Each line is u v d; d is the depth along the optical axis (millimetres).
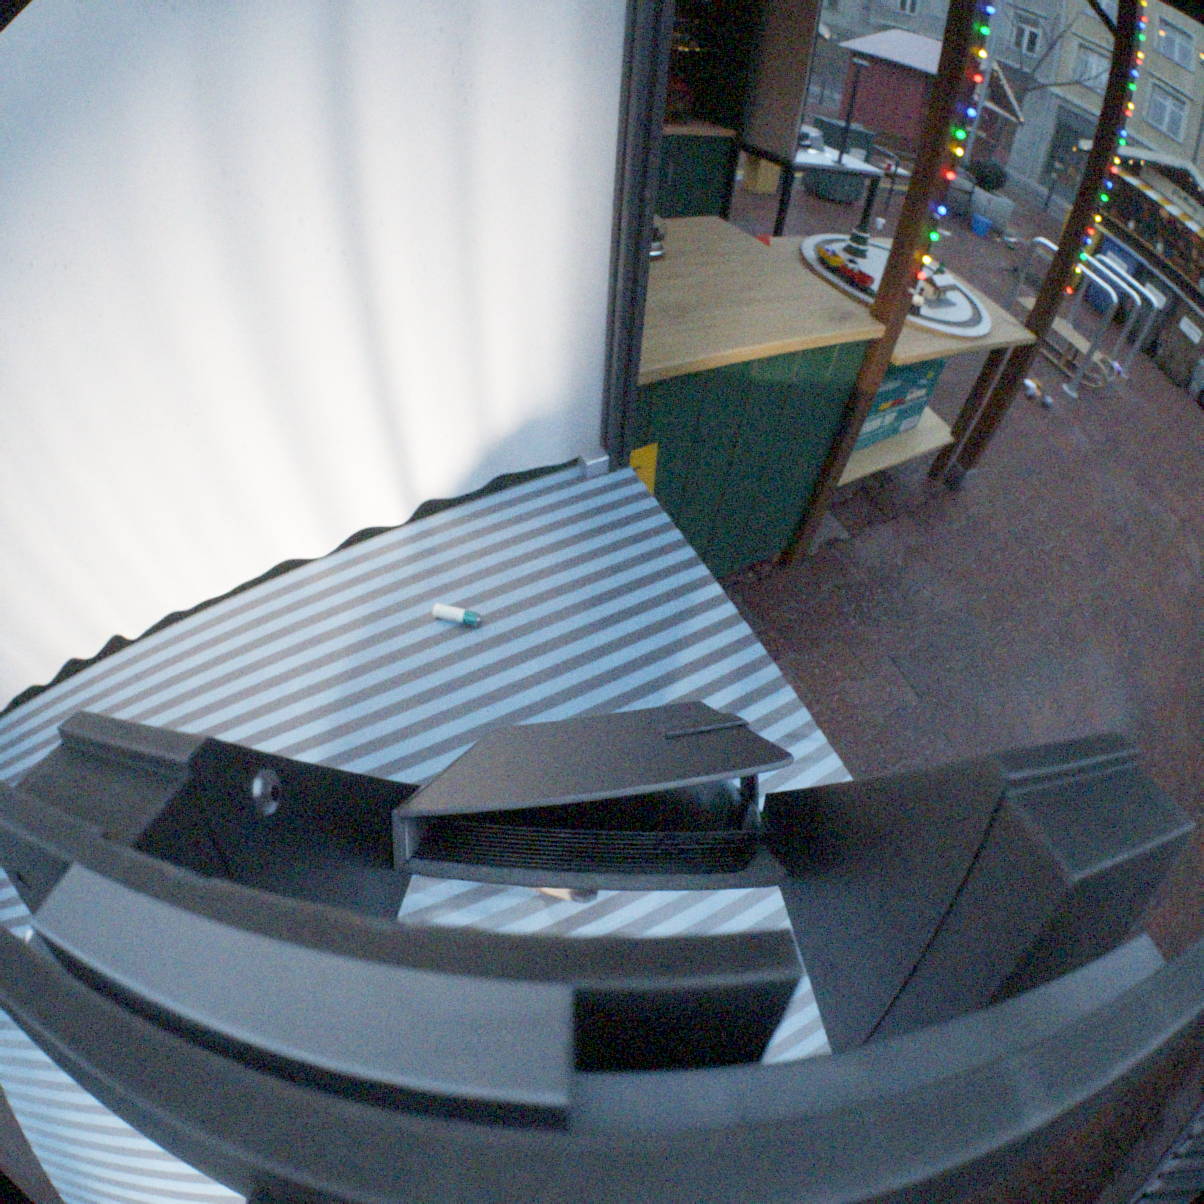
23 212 171
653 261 1118
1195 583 1919
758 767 109
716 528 1413
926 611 1708
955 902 53
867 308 1293
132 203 250
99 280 276
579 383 655
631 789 108
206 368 410
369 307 459
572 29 307
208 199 286
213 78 205
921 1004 54
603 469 729
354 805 90
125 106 175
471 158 391
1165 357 3456
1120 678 1592
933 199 791
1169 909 1072
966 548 1872
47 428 332
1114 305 2120
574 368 633
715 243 1210
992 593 1767
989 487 2078
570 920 451
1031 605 1751
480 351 568
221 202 297
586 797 108
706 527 1389
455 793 118
